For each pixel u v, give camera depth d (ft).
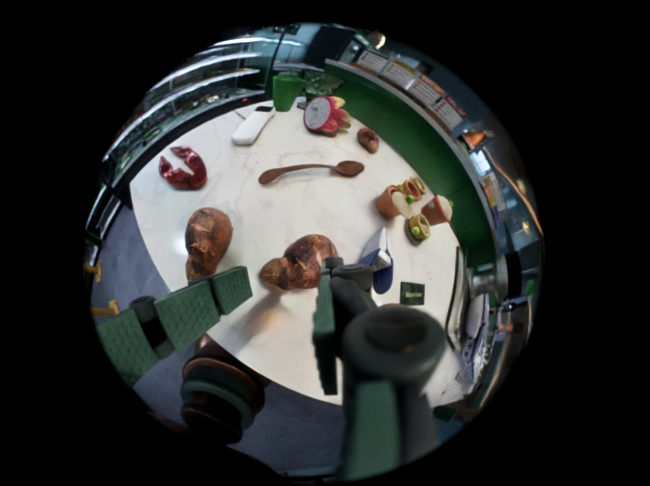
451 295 0.955
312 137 0.802
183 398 0.511
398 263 0.757
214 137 0.575
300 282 0.438
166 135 1.403
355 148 0.919
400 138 1.031
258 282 0.512
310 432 2.061
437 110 0.571
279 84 0.510
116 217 1.361
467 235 1.163
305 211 0.640
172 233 0.422
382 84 0.572
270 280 0.451
